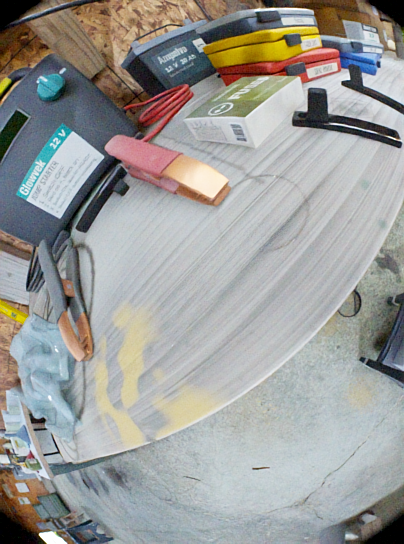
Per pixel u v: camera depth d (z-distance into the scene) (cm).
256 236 9.9
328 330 77.7
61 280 14.9
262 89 10.2
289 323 7.8
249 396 84.9
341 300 7.0
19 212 16.0
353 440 45.9
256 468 62.9
